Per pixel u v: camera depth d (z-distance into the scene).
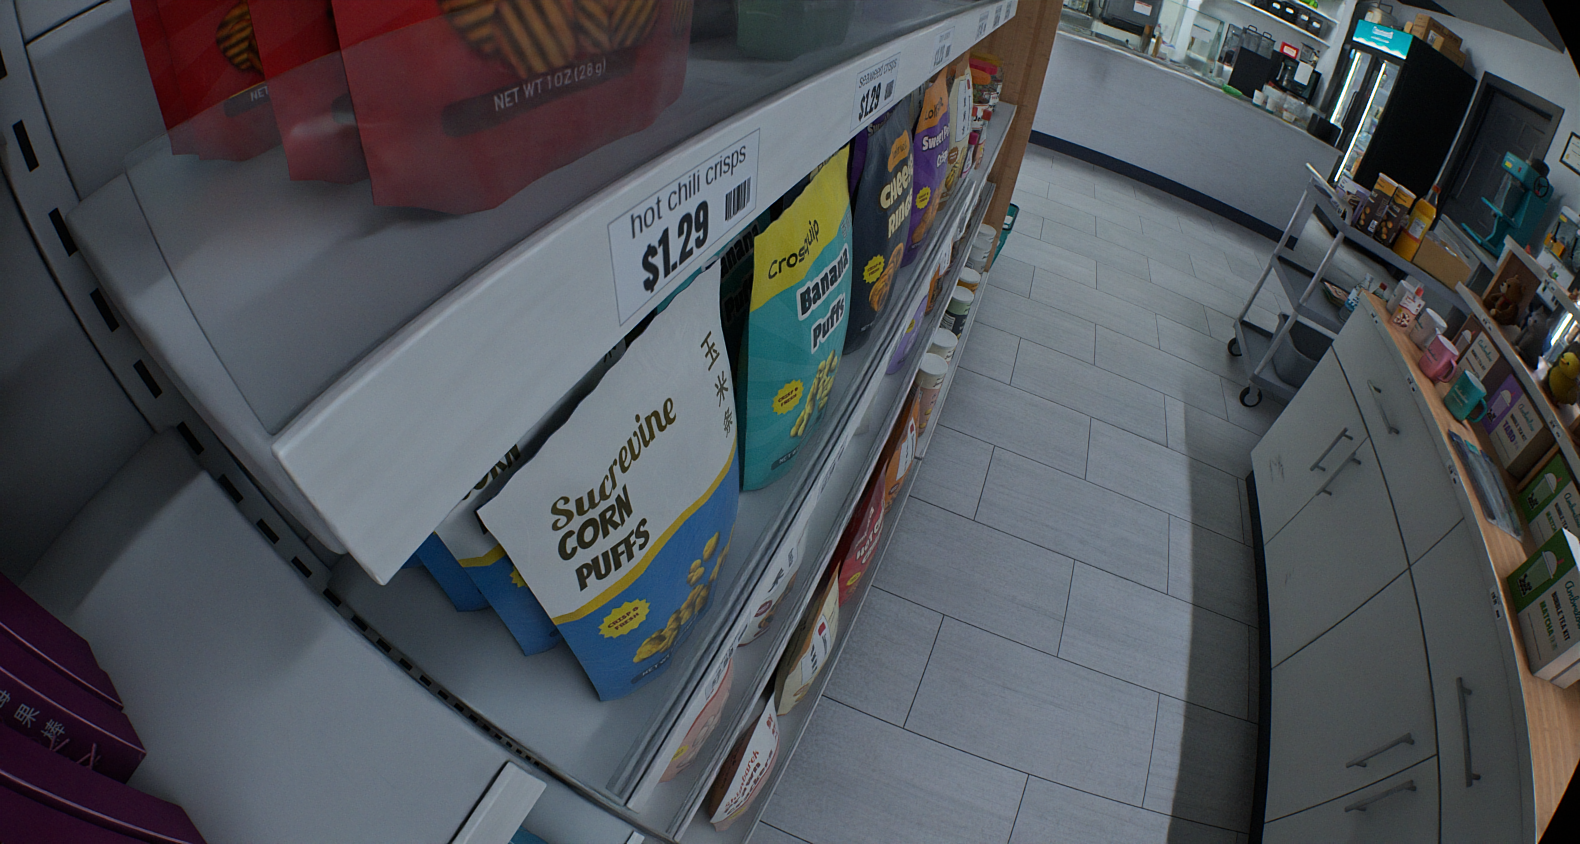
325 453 0.070
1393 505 0.866
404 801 0.143
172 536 0.192
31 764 0.057
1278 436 1.485
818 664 0.947
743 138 0.151
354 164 0.122
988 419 1.808
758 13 0.191
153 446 0.226
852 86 0.214
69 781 0.068
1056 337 2.143
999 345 2.077
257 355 0.080
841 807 1.029
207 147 0.134
